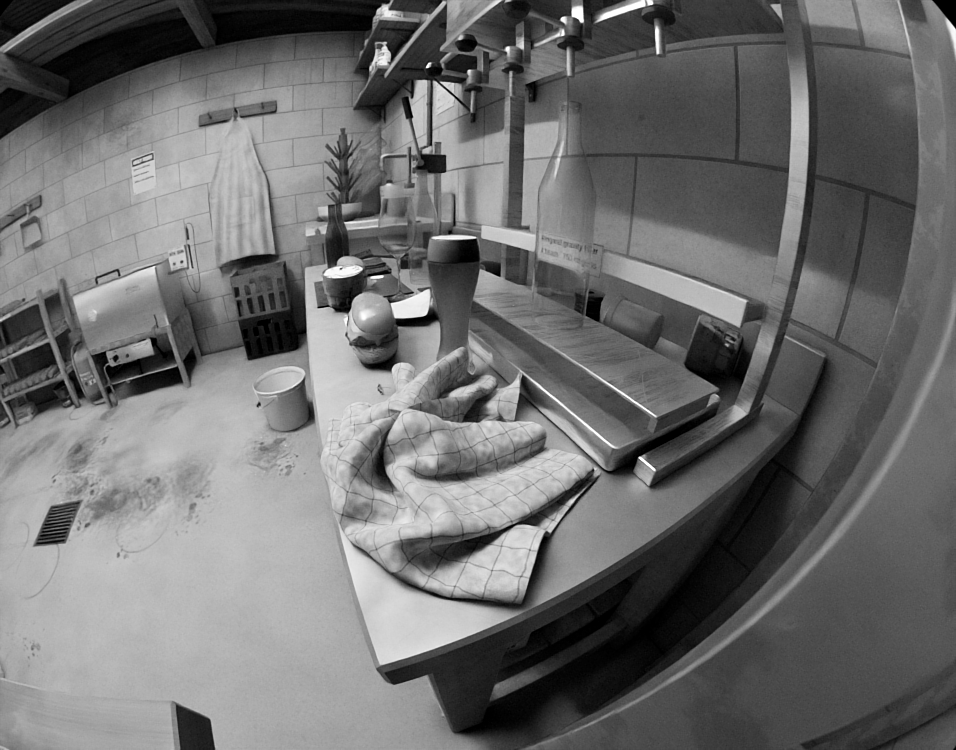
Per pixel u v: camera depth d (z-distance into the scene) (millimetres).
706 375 487
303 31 1533
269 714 547
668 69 411
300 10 1409
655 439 321
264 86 1661
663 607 727
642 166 564
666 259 588
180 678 546
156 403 1770
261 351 2392
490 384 426
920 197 123
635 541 243
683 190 503
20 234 1027
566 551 240
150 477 1219
